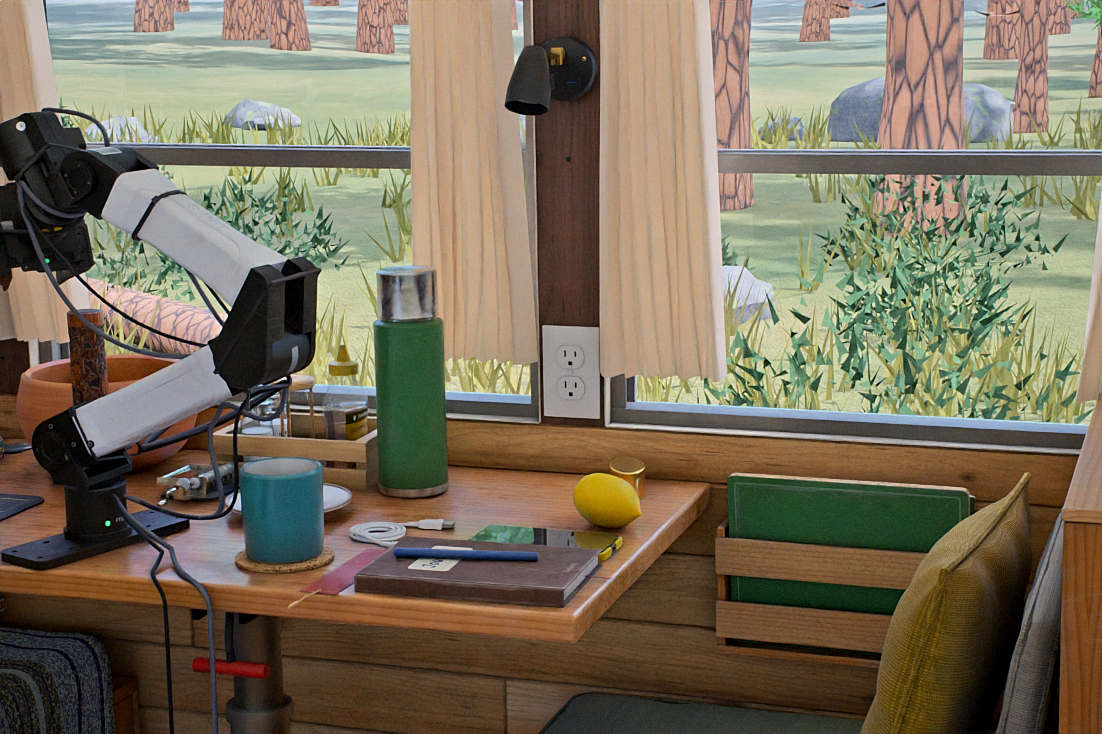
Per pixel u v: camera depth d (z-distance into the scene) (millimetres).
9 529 2126
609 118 2177
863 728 1871
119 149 1976
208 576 1937
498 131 2219
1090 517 1603
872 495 2143
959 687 1795
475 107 2248
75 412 2002
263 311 1867
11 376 2558
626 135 2188
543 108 2124
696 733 2183
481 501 2201
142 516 2128
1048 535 2161
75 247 2089
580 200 2258
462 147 2243
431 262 2290
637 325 2248
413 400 2194
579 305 2284
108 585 1951
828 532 2174
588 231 2263
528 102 2132
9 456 2465
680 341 2213
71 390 2279
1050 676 1682
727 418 2275
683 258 2202
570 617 1795
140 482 2319
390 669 2463
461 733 2447
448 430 2372
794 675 2289
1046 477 2150
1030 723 1691
